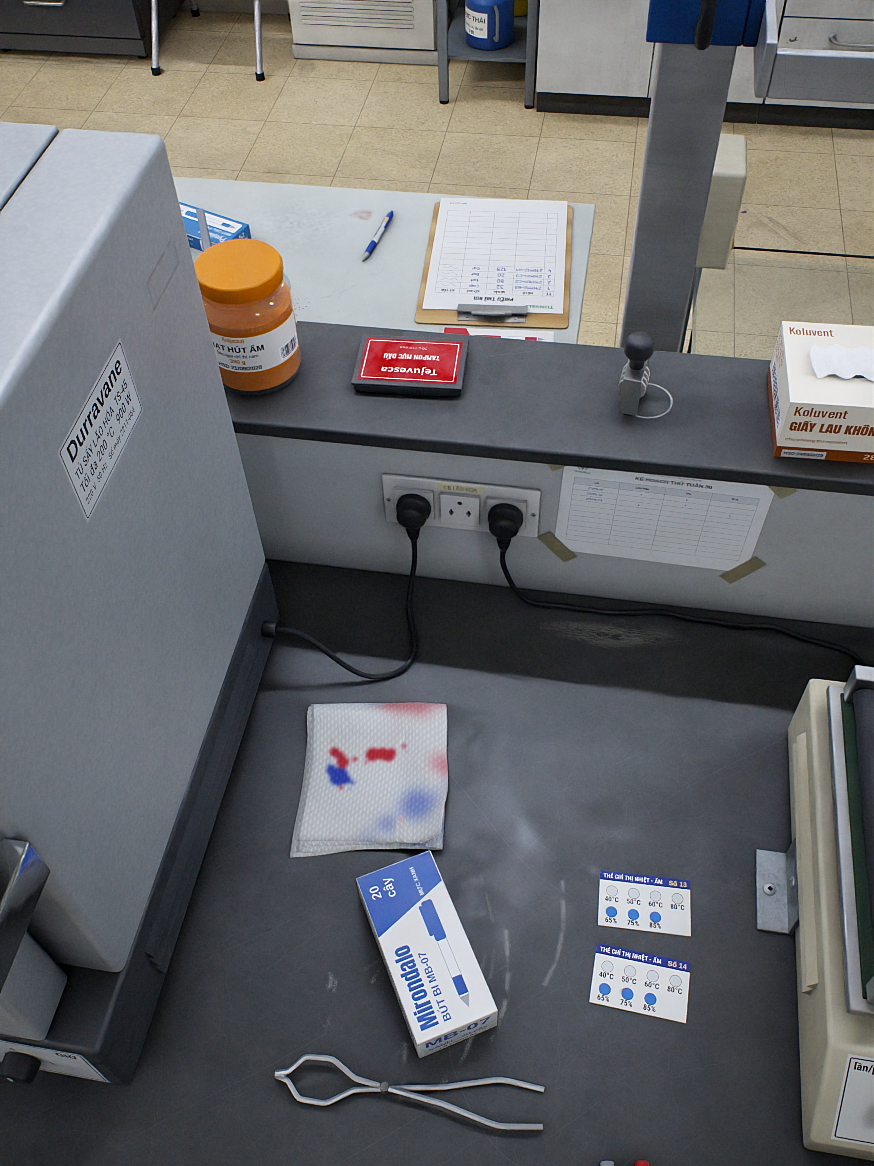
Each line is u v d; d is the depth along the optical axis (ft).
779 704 3.736
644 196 4.186
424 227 5.715
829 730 3.199
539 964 3.206
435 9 11.674
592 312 9.270
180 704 3.001
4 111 11.806
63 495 2.185
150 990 3.026
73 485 2.219
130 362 2.426
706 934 3.244
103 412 2.316
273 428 3.486
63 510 2.192
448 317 5.219
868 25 9.967
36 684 2.164
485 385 3.557
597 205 10.277
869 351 3.228
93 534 2.340
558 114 11.354
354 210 5.838
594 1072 3.013
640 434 3.388
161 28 12.522
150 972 3.009
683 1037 3.063
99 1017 2.754
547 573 4.015
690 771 3.586
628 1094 2.975
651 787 3.555
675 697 3.768
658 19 3.610
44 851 2.283
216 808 3.381
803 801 3.233
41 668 2.177
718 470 3.291
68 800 2.369
